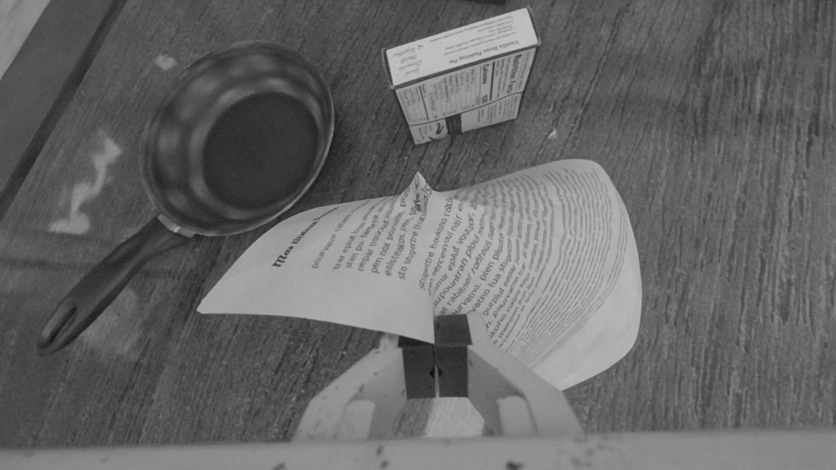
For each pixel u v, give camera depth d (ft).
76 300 0.804
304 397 0.837
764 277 0.744
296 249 0.315
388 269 0.279
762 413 0.689
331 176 0.966
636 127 0.863
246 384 0.867
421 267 0.296
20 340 1.001
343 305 0.251
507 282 0.330
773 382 0.698
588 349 0.619
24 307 1.025
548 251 0.399
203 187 1.001
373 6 1.082
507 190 0.505
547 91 0.923
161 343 0.929
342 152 0.978
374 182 0.941
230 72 1.016
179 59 1.159
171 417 0.878
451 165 0.917
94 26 1.340
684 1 0.921
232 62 0.995
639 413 0.722
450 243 0.319
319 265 0.289
